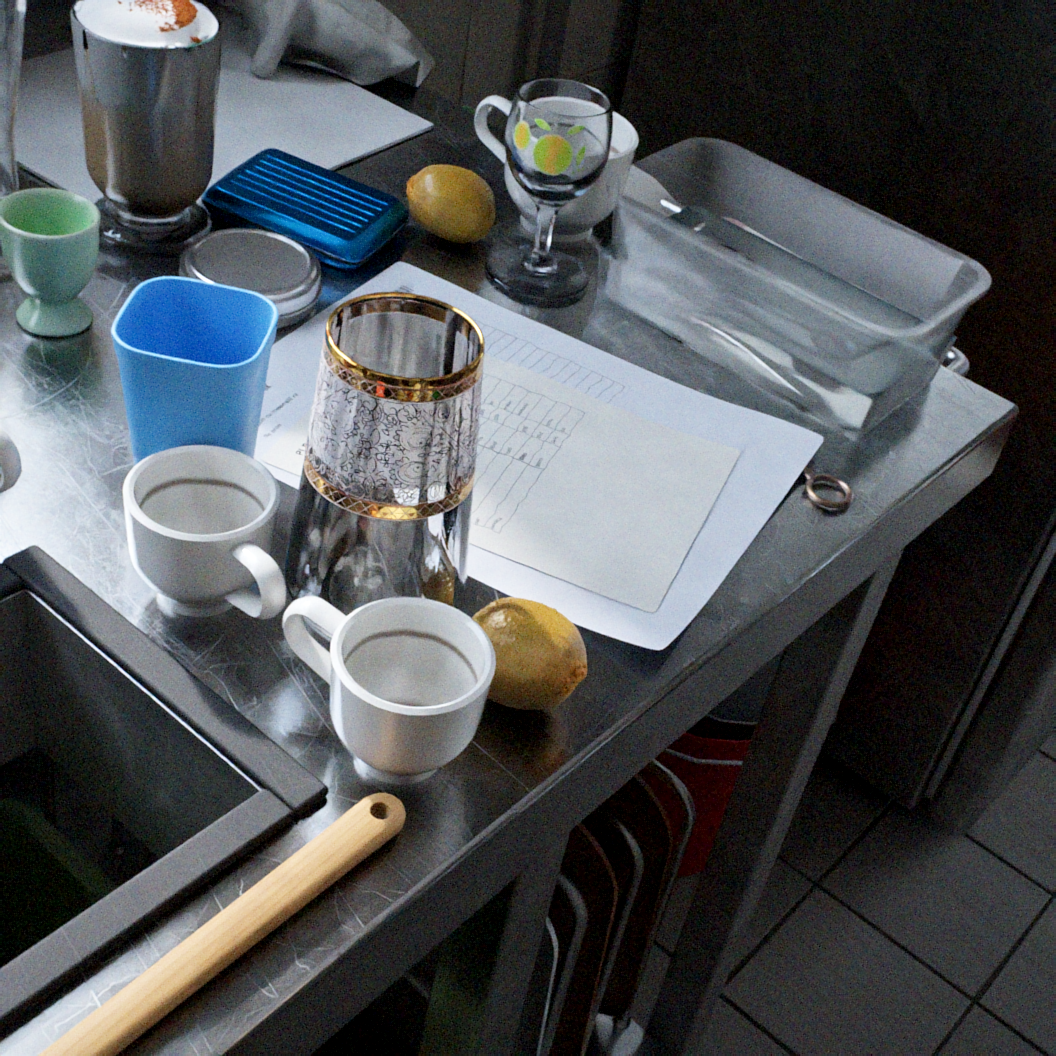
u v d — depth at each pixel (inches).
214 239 33.84
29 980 20.22
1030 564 61.77
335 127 40.58
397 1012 49.19
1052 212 55.09
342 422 22.71
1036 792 75.96
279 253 33.84
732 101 61.85
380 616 23.87
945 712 67.70
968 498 62.30
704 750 60.99
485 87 59.76
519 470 30.50
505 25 58.73
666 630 27.45
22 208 30.97
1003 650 64.88
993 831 73.51
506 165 37.46
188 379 25.18
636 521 29.87
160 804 26.00
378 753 22.85
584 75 64.72
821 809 72.76
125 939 21.03
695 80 62.59
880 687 69.55
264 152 37.08
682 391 33.72
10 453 25.26
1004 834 73.48
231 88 41.31
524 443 31.20
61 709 27.04
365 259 35.17
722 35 60.91
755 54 60.29
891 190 58.85
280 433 30.31
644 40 63.43
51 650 26.29
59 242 29.94
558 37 58.54
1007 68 54.03
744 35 60.27
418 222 36.63
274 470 29.39
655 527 29.81
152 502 26.03
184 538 24.25
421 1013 47.89
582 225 37.56
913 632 67.00
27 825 38.87
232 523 26.80
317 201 35.88
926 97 56.40
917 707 68.62
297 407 31.05
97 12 31.61
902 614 66.98
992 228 56.81
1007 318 57.90
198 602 25.37
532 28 60.15
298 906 21.60
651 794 44.03
